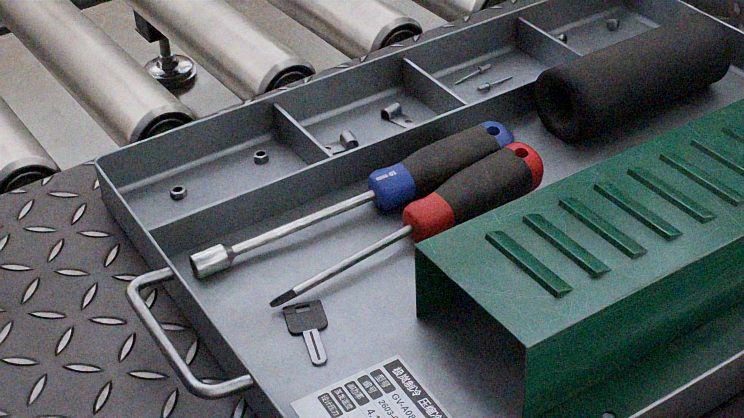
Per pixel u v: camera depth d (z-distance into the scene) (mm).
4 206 702
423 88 770
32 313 617
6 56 1420
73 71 865
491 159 665
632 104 720
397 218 670
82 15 930
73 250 662
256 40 869
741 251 565
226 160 729
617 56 720
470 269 546
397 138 703
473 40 813
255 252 648
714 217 570
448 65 812
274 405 507
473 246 561
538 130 744
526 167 663
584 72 706
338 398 550
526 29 821
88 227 681
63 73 879
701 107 761
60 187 717
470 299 608
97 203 701
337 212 658
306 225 651
